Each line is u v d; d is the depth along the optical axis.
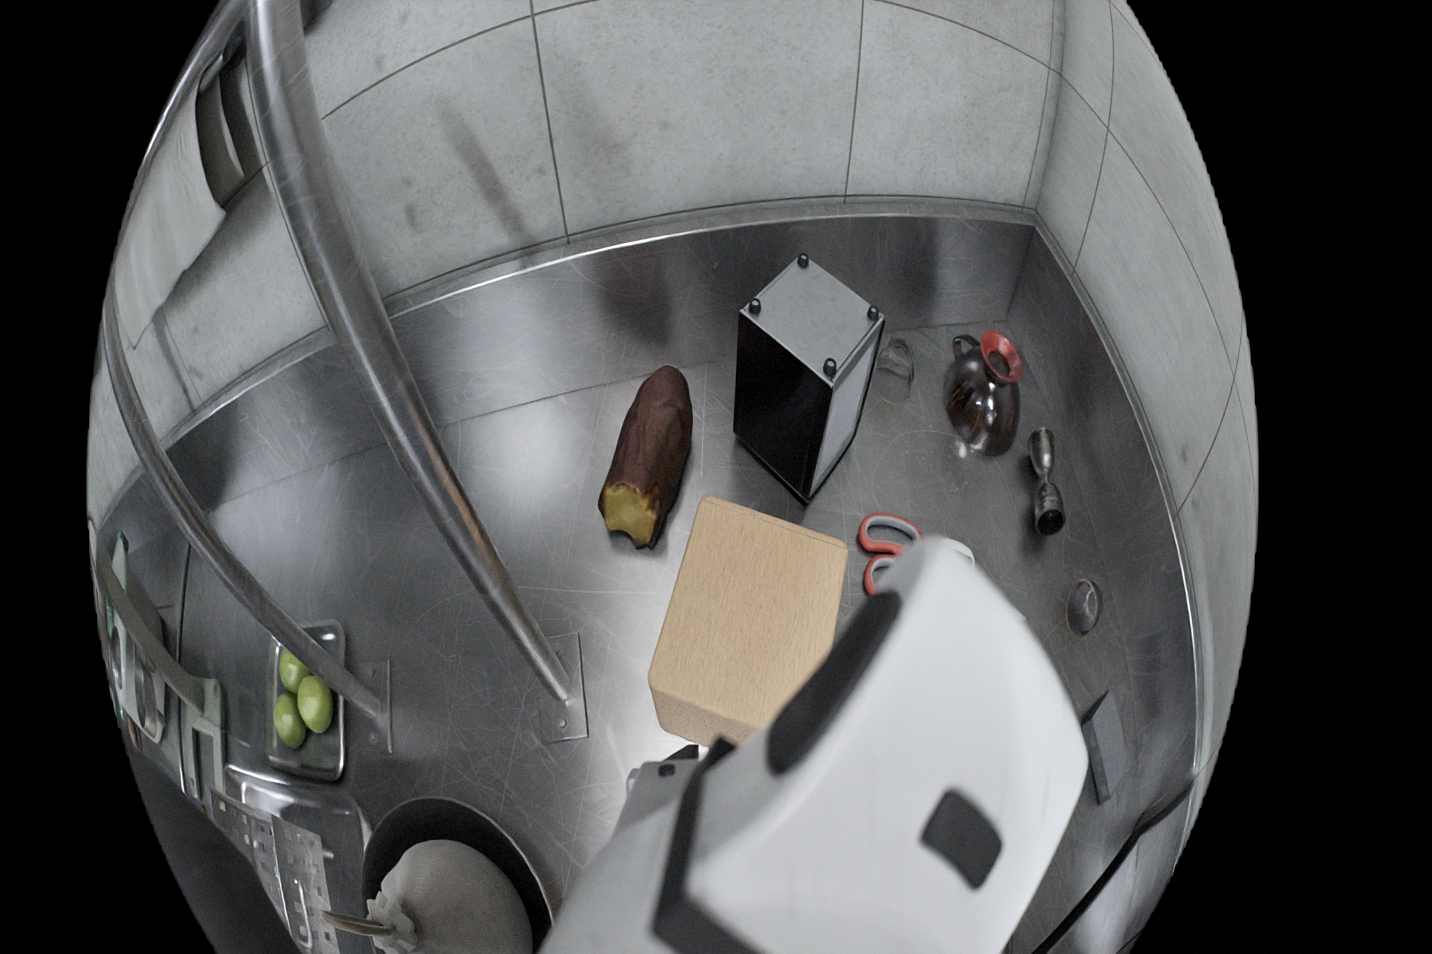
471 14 0.322
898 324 0.627
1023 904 0.063
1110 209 0.370
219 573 0.236
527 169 0.445
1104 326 0.442
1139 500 0.384
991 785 0.068
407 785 0.419
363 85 0.327
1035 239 0.528
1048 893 0.308
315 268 0.137
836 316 0.445
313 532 0.550
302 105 0.100
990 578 0.480
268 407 0.500
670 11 0.362
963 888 0.064
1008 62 0.383
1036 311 0.563
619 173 0.470
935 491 0.531
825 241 0.526
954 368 0.569
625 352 0.589
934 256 0.554
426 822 0.371
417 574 0.521
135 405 0.127
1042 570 0.476
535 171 0.449
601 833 0.405
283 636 0.309
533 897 0.376
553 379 0.595
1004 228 0.527
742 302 0.569
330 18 0.258
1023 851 0.065
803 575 0.384
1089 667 0.414
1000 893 0.063
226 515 0.571
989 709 0.070
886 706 0.071
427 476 0.222
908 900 0.064
